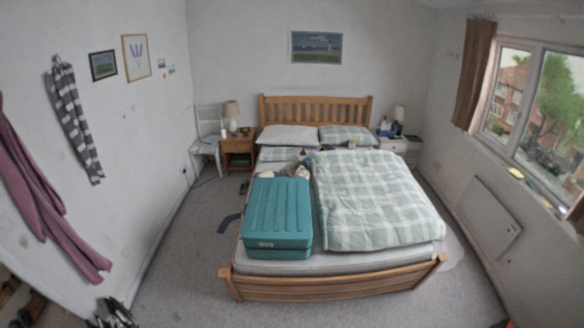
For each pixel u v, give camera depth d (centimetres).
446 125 197.4
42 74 42.7
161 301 109.5
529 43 65.6
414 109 244.7
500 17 80.3
